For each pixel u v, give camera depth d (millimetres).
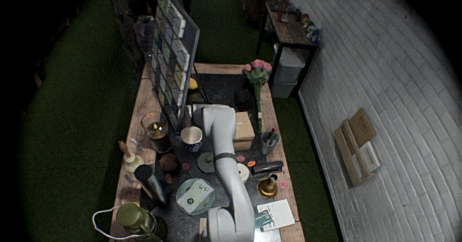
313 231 1758
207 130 417
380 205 1299
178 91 780
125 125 2033
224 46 2927
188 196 803
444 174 864
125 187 807
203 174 882
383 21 1155
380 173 1300
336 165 1793
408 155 1080
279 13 1990
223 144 368
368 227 1405
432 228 921
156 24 876
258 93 1089
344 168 1688
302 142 2227
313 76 2137
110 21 2978
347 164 1562
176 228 759
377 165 1268
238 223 308
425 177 973
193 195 808
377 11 1188
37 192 1557
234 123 418
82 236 1477
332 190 1848
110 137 1936
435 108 896
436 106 889
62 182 1645
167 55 813
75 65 2377
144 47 1163
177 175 864
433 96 899
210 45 2884
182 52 684
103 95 2192
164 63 856
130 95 2220
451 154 824
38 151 1744
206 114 414
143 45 1149
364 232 1446
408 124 1072
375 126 1330
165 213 781
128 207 534
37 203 1517
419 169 1011
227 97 1129
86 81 2262
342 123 1618
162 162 812
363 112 1408
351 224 1596
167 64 856
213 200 814
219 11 3471
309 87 2236
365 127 1389
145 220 577
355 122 1486
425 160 973
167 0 702
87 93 2164
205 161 896
